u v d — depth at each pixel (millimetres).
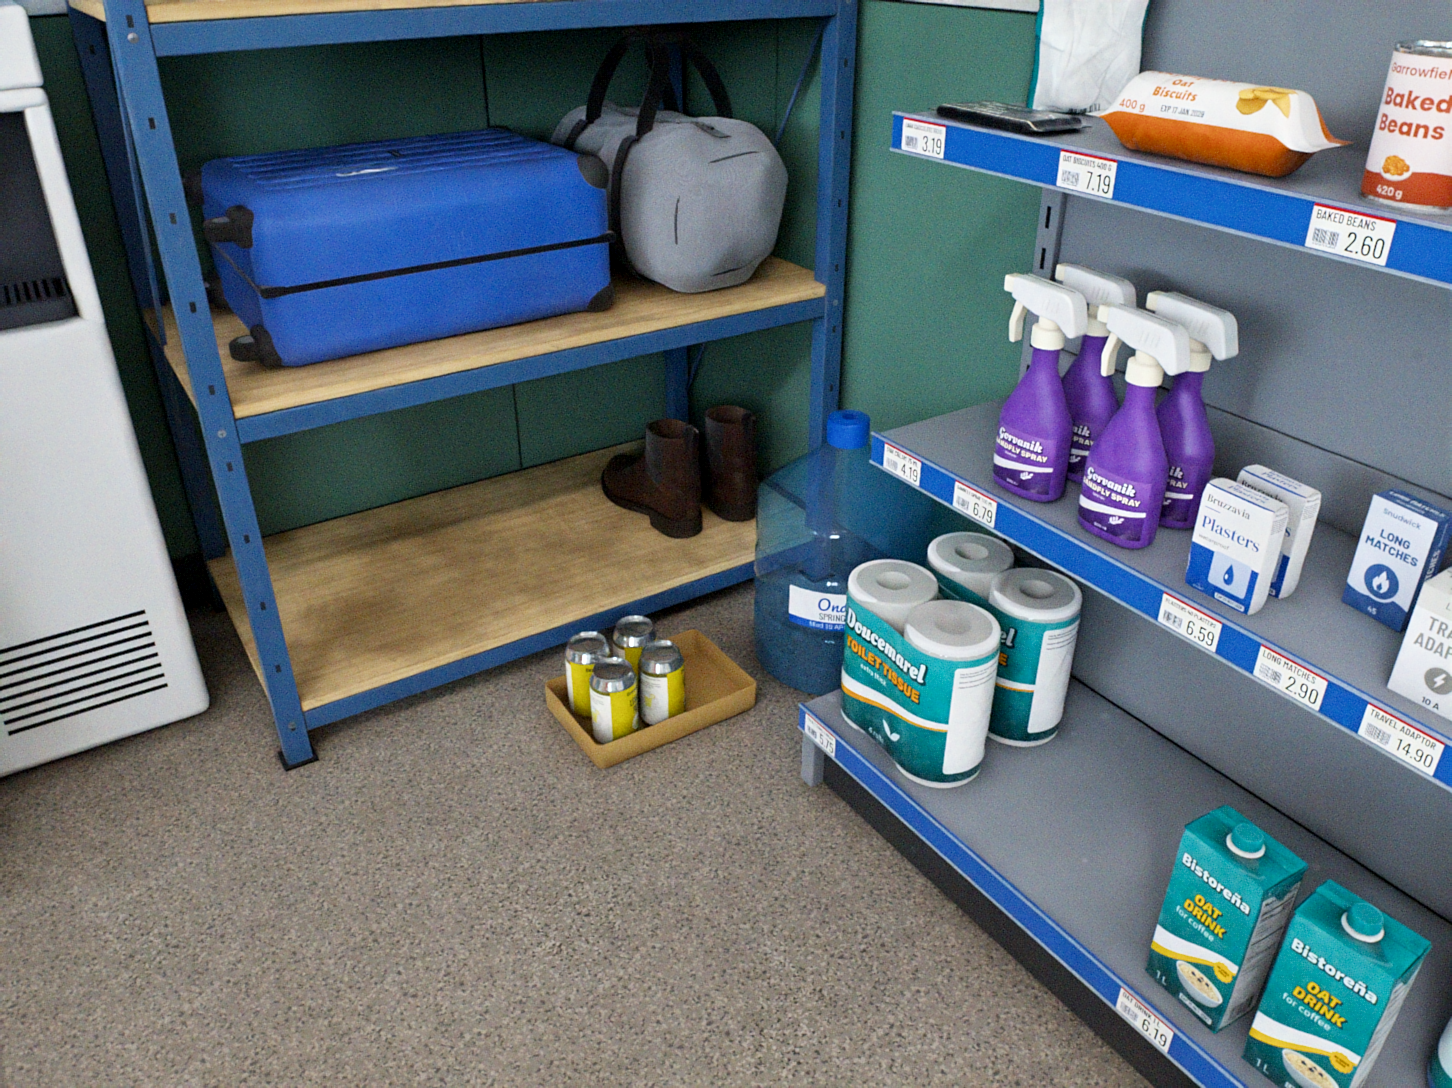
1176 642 1339
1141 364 1016
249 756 1573
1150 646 1376
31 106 1216
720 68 1907
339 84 1705
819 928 1306
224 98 1624
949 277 1577
